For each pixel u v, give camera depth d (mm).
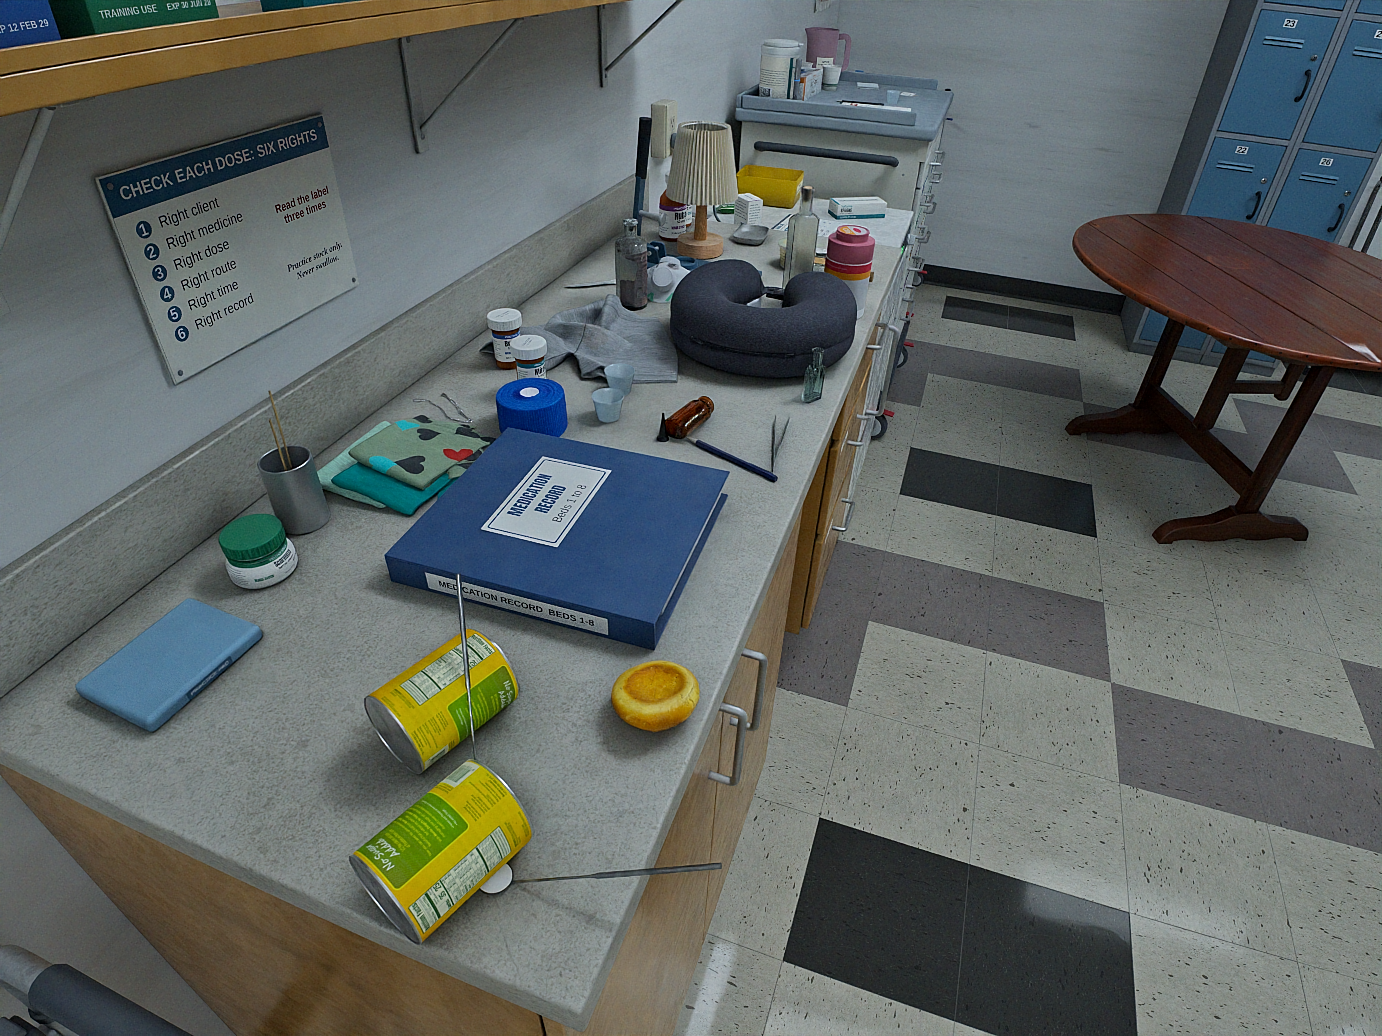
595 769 646
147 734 656
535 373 1105
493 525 839
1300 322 1907
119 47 455
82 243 679
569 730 676
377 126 992
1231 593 2178
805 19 2932
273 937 677
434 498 936
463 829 524
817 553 1719
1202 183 2974
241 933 713
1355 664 1968
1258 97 2756
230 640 722
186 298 785
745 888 1478
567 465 933
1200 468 2696
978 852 1545
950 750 1740
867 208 2043
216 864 591
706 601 809
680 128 1484
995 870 1515
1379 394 3209
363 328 1059
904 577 2199
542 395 1037
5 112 406
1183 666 1954
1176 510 2491
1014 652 1981
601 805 620
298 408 951
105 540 745
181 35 490
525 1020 559
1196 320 1887
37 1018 671
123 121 686
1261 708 1848
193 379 824
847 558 2258
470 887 524
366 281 1042
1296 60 2655
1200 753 1742
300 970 714
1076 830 1586
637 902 586
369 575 825
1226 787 1671
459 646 651
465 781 549
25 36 451
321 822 599
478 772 555
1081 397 3083
